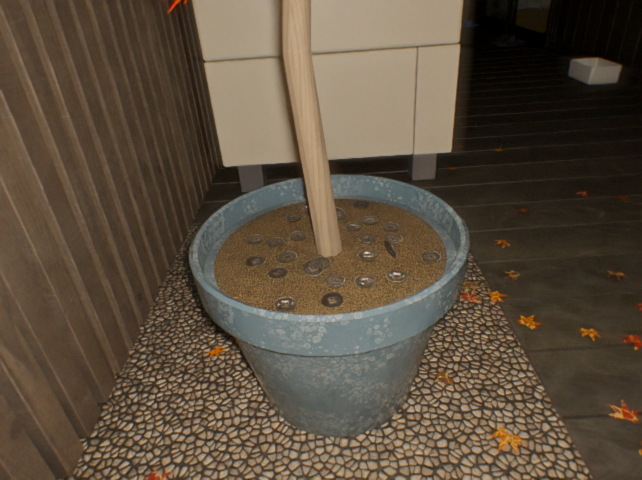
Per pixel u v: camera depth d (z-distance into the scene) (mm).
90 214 713
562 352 822
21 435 531
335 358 551
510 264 1064
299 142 565
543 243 1132
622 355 807
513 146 1712
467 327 894
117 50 857
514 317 909
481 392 759
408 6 1214
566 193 1357
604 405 722
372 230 717
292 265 647
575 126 1860
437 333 885
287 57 504
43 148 605
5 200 538
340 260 650
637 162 1516
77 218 692
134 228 868
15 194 546
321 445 694
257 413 752
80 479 671
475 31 4383
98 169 748
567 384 761
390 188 791
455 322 909
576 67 2505
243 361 854
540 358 813
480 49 3520
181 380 824
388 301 565
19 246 549
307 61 507
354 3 1207
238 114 1354
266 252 681
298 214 776
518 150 1675
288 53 501
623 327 866
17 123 557
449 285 545
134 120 901
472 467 649
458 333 882
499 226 1216
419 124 1381
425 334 615
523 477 632
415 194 757
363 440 697
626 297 939
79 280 676
